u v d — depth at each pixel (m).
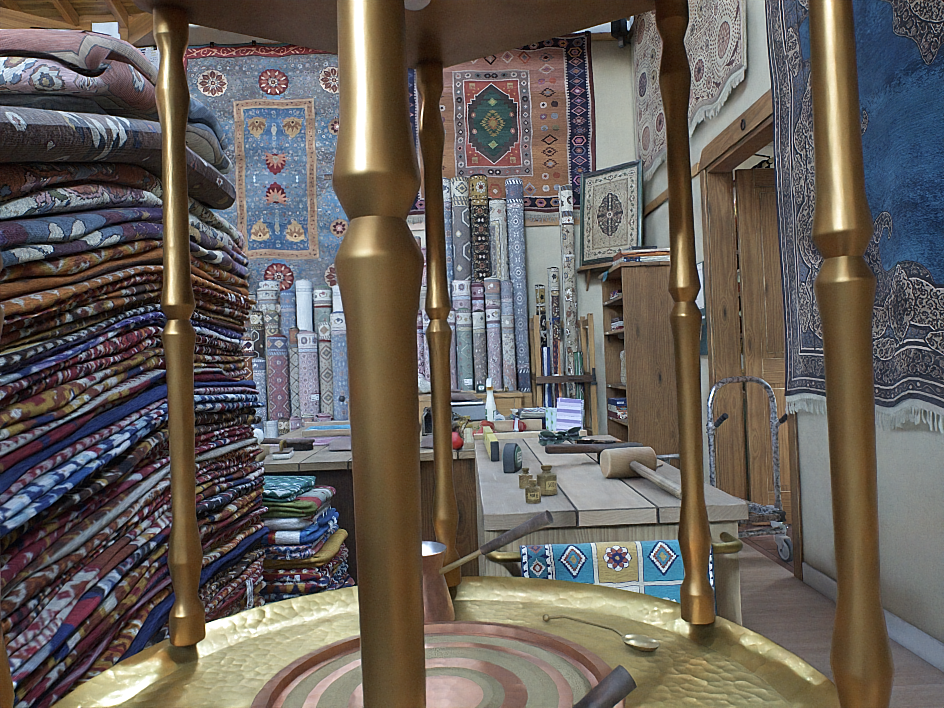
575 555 1.126
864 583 0.419
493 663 0.640
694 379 0.736
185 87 0.743
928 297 2.317
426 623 0.727
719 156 4.237
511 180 5.810
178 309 0.728
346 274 0.261
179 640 0.718
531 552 1.128
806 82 3.088
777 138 3.378
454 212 5.768
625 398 5.476
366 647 0.262
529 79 6.233
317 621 0.823
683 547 0.737
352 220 0.267
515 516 1.204
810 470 3.272
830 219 0.425
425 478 2.417
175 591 0.727
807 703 0.578
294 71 6.211
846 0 0.427
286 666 0.635
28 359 0.886
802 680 0.606
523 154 6.226
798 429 3.377
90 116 1.012
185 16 0.746
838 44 0.426
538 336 5.769
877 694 0.413
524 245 5.851
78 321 1.000
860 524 0.420
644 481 1.460
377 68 0.262
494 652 0.662
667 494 1.314
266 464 2.388
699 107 4.407
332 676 0.625
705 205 4.497
